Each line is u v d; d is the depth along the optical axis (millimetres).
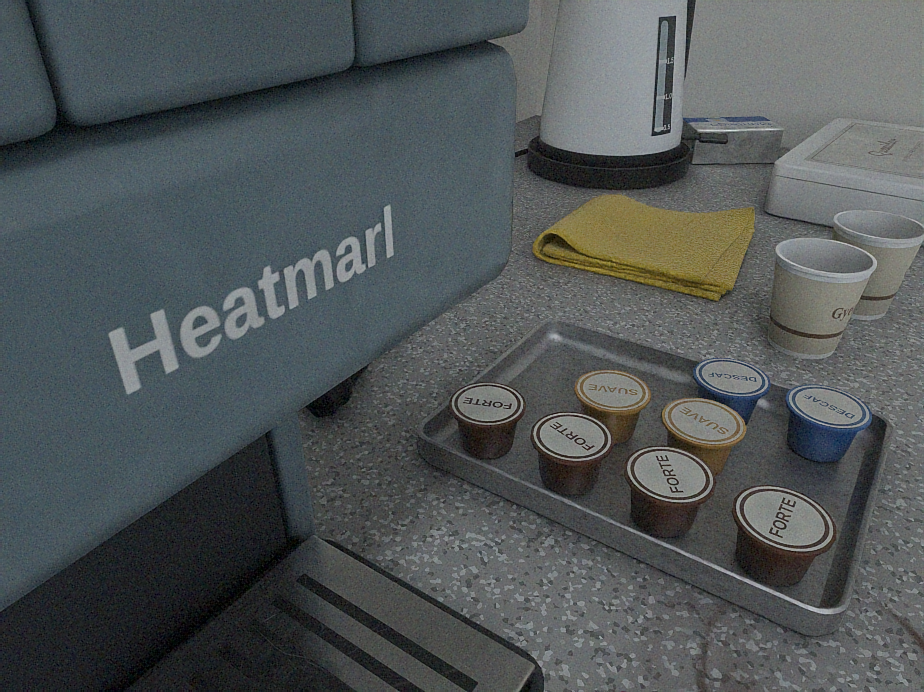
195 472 95
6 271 67
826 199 616
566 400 395
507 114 133
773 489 292
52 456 76
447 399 403
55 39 65
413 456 359
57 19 64
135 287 78
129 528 194
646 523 303
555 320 447
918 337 457
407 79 109
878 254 449
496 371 406
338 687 200
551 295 516
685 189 723
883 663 255
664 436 366
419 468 351
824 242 442
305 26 88
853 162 626
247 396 98
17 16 61
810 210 628
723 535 306
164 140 78
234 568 235
